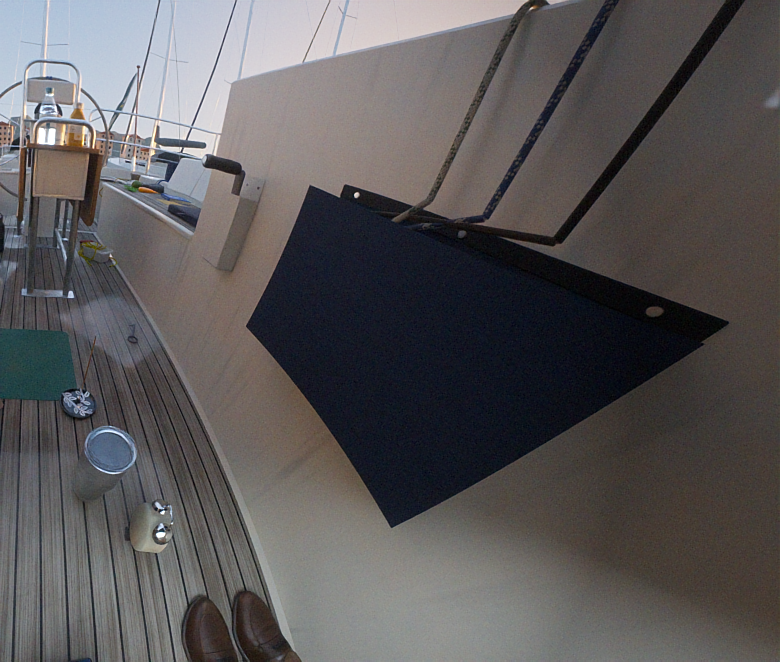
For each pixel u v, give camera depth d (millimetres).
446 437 132
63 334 1071
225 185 667
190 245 893
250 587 392
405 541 178
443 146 133
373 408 228
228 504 551
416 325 175
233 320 681
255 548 459
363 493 269
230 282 691
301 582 329
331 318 304
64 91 1382
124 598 414
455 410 126
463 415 117
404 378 188
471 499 114
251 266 602
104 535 518
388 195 232
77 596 423
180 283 974
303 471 407
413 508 152
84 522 542
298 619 300
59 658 334
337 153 306
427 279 159
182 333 960
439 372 146
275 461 488
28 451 682
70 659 332
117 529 528
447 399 136
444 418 137
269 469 501
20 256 1695
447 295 138
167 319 1078
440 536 136
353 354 264
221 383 724
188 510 550
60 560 479
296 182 421
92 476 480
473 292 111
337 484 323
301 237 360
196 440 706
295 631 293
